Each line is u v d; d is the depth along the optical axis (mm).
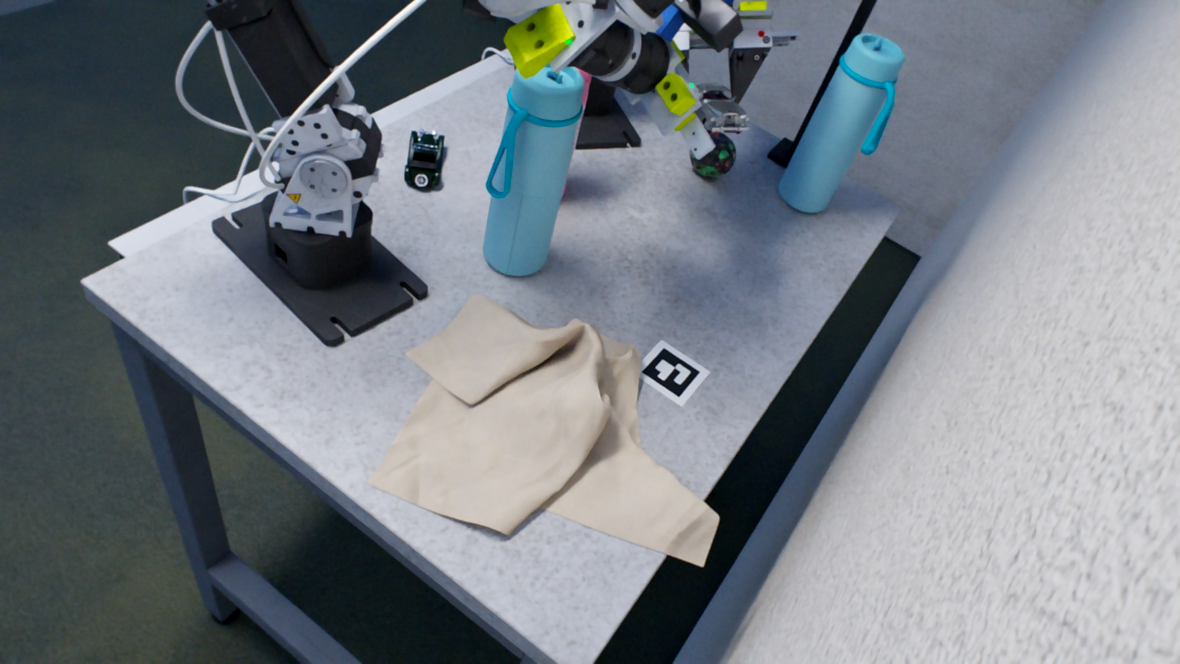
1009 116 2175
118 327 809
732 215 1079
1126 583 195
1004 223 939
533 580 671
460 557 670
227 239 831
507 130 747
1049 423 326
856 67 966
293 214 760
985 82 2163
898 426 711
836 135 1023
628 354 825
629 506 730
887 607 378
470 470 724
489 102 1126
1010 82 2128
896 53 979
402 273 855
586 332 797
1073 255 482
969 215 1623
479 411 766
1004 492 324
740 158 1178
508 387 780
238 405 717
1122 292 345
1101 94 846
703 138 737
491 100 1130
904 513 470
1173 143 425
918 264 2407
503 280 898
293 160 717
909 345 1085
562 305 893
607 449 769
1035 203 793
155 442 963
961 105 2229
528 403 756
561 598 666
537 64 651
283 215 755
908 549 410
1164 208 365
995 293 671
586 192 1039
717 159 1084
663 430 808
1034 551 259
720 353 900
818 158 1053
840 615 459
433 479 711
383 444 724
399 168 986
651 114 745
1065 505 259
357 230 797
